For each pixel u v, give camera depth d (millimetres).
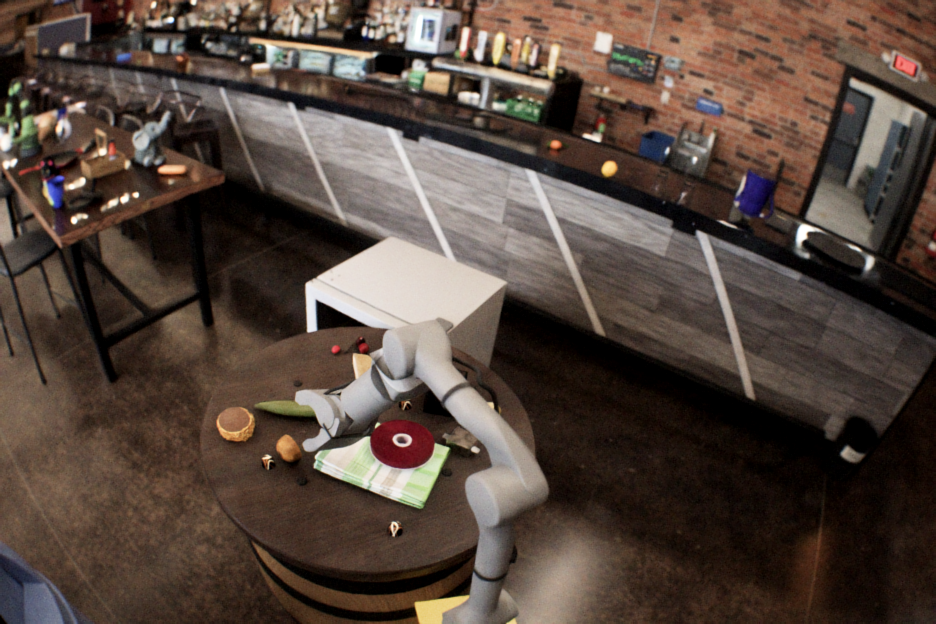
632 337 2833
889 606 1515
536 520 1955
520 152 2446
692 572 1776
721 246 2384
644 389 2756
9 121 1869
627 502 2082
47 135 2410
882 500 2119
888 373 2126
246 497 854
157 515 1585
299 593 975
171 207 3702
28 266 1737
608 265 2733
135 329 2141
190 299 2420
